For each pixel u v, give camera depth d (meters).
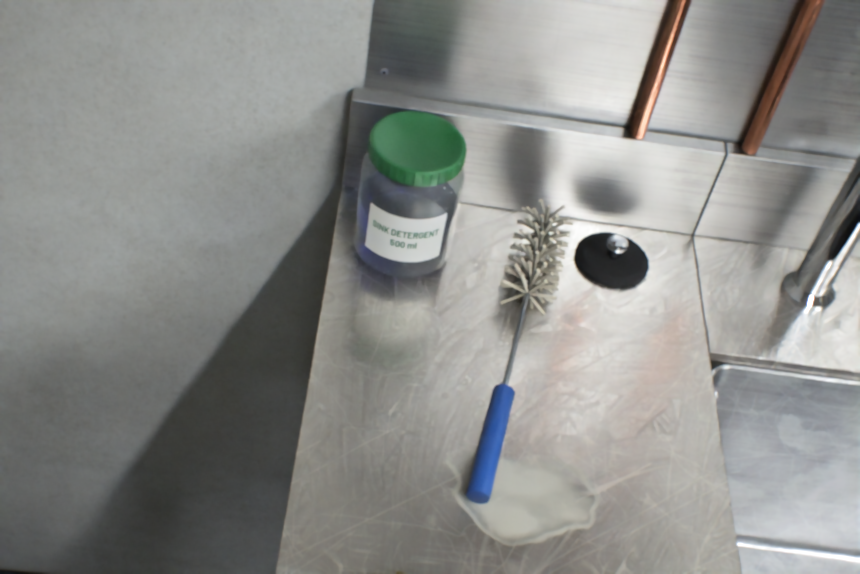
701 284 1.053
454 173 0.935
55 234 1.163
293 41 0.986
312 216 1.129
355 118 1.016
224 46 0.993
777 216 1.076
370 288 0.990
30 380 1.331
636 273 1.041
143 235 1.158
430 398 0.917
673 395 0.957
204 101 1.036
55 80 1.028
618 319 1.008
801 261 1.095
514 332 0.979
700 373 0.978
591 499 0.874
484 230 1.061
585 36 0.968
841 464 1.092
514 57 0.986
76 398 1.352
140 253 1.177
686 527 0.870
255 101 1.033
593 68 0.990
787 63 0.958
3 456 1.440
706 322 1.021
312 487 0.845
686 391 0.962
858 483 1.111
